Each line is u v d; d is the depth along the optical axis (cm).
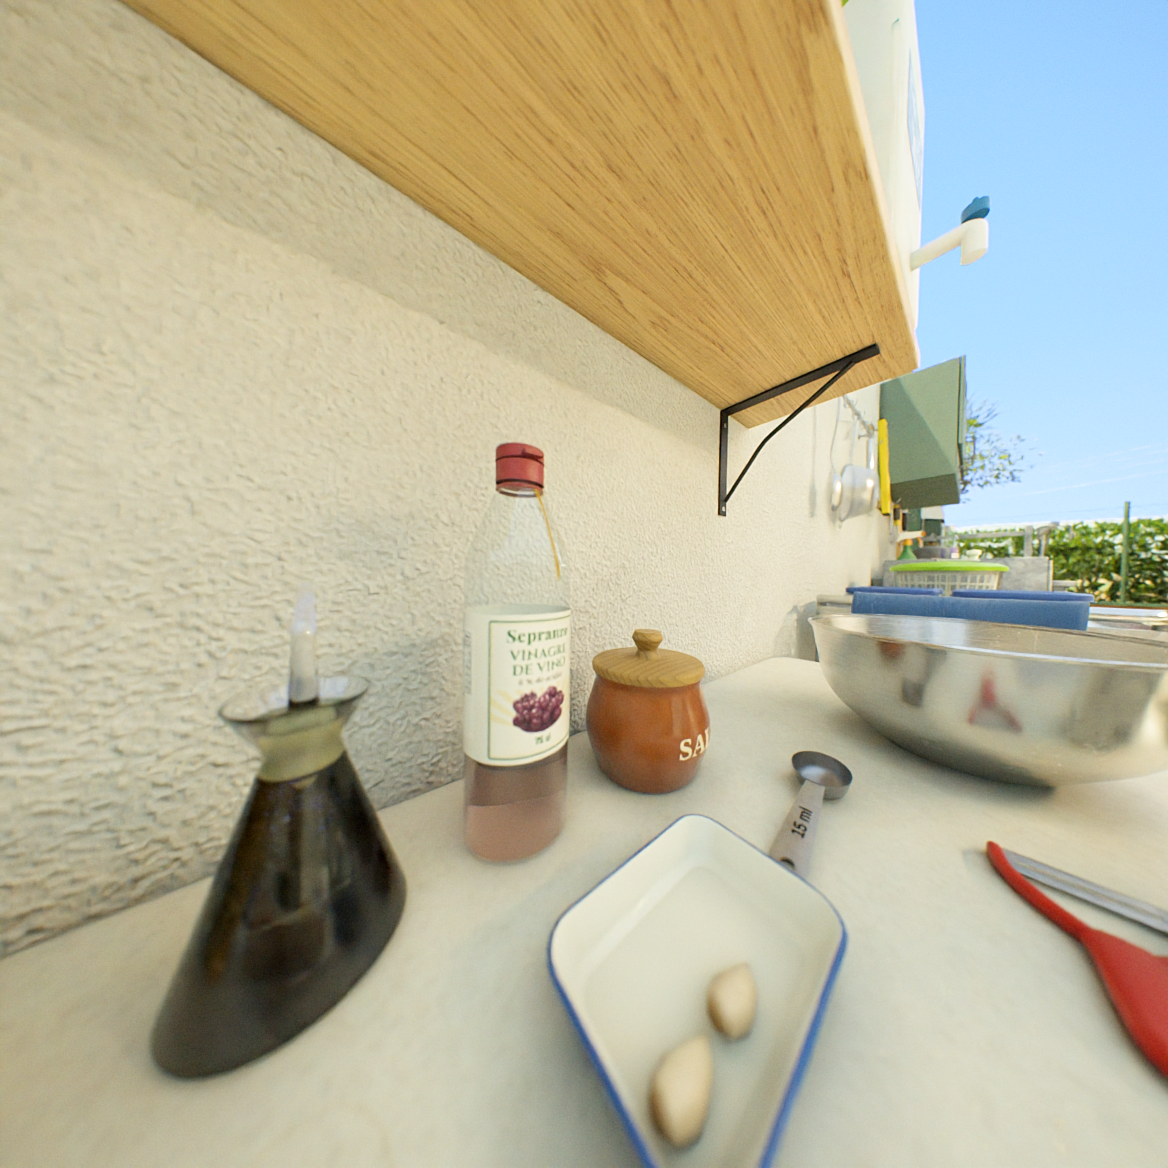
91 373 15.9
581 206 24.8
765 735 34.1
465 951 14.2
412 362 25.0
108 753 16.5
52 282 15.2
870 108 29.9
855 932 15.2
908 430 136.8
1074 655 31.8
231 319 18.9
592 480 37.0
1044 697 21.4
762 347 39.8
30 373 14.9
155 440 17.2
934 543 180.9
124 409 16.6
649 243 27.5
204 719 18.6
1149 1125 9.9
